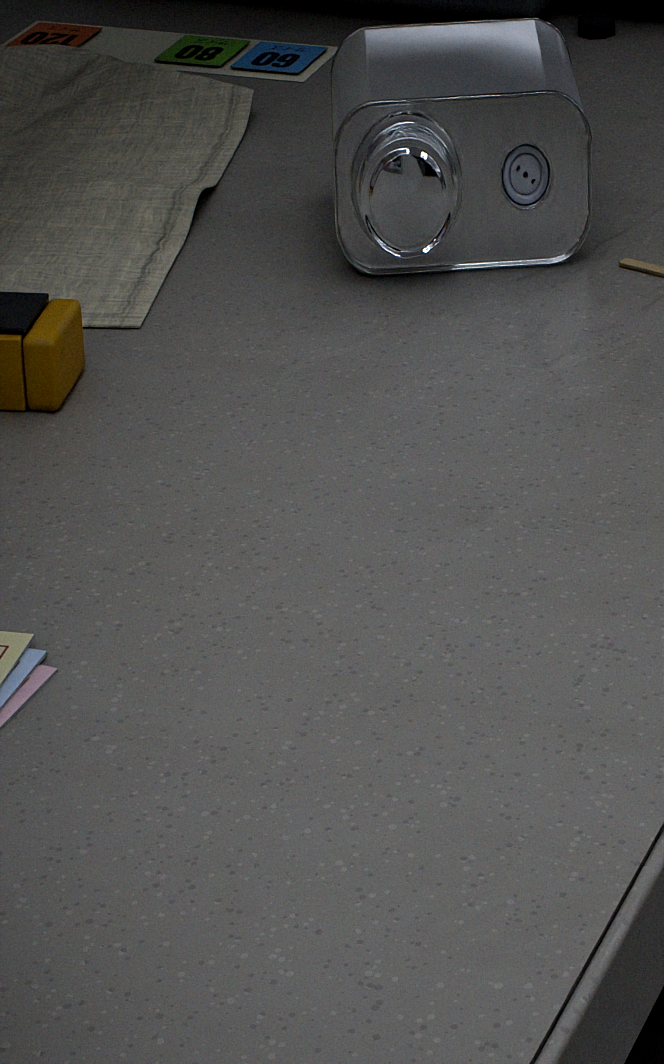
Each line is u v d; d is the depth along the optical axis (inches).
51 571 36.21
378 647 34.16
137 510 37.67
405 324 42.95
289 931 28.99
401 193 43.61
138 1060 27.19
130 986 28.25
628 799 30.98
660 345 41.91
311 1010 27.80
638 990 29.54
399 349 42.12
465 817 30.77
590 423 39.59
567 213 44.65
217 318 43.41
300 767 31.80
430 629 34.51
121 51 55.50
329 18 57.03
